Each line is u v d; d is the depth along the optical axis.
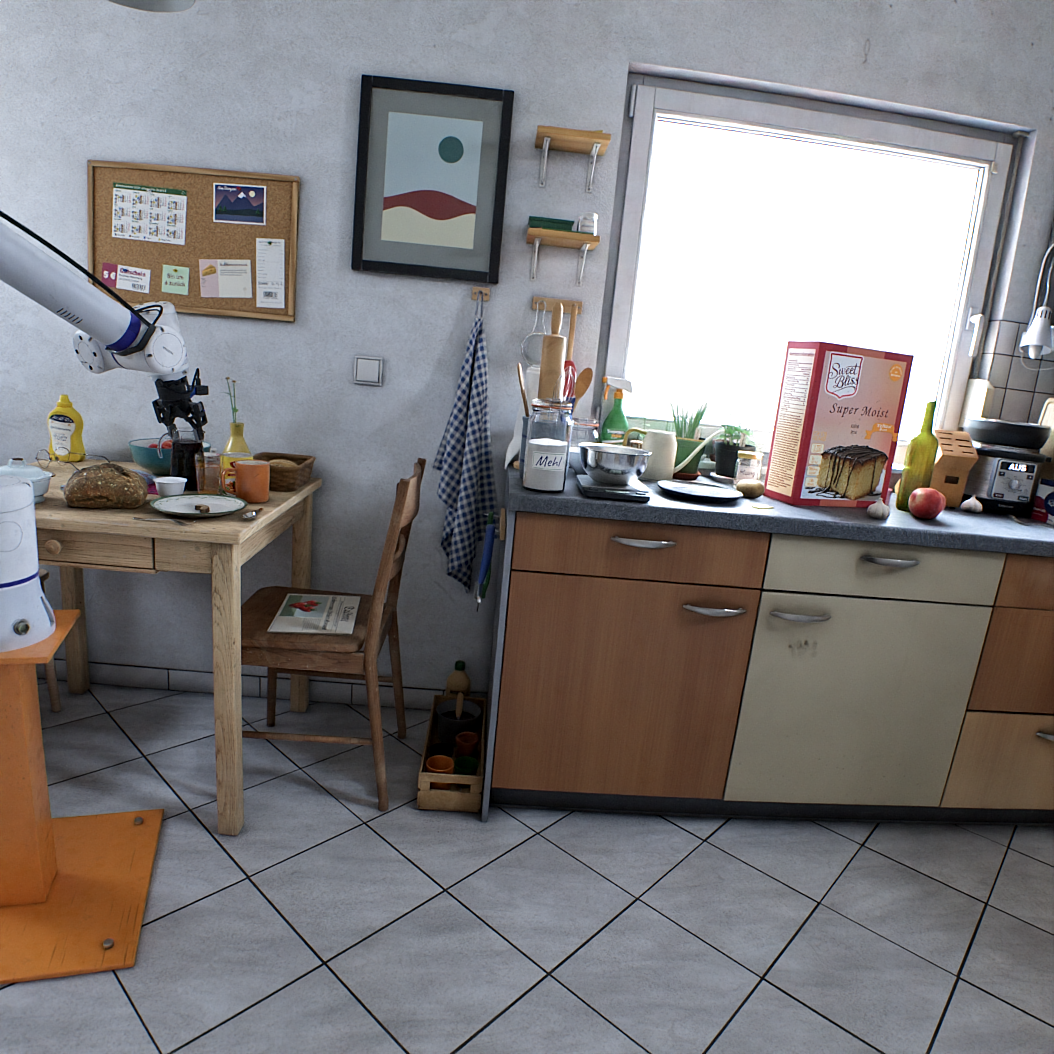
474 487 2.067
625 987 1.333
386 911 1.465
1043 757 1.837
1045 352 2.042
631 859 1.705
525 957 1.383
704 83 2.005
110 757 1.880
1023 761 1.836
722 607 1.687
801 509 1.751
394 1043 1.171
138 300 1.991
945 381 2.237
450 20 1.873
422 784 1.793
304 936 1.375
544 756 1.756
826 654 1.730
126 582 2.193
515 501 1.583
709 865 1.707
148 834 1.589
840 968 1.417
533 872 1.628
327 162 1.943
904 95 1.971
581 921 1.492
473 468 2.057
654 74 1.987
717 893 1.612
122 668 2.250
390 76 1.899
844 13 1.912
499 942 1.415
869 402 1.801
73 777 1.776
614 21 1.893
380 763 1.762
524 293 2.052
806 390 1.753
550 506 1.590
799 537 1.656
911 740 1.800
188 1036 1.135
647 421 2.207
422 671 2.310
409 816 1.785
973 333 2.191
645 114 1.999
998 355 2.155
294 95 1.897
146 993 1.203
